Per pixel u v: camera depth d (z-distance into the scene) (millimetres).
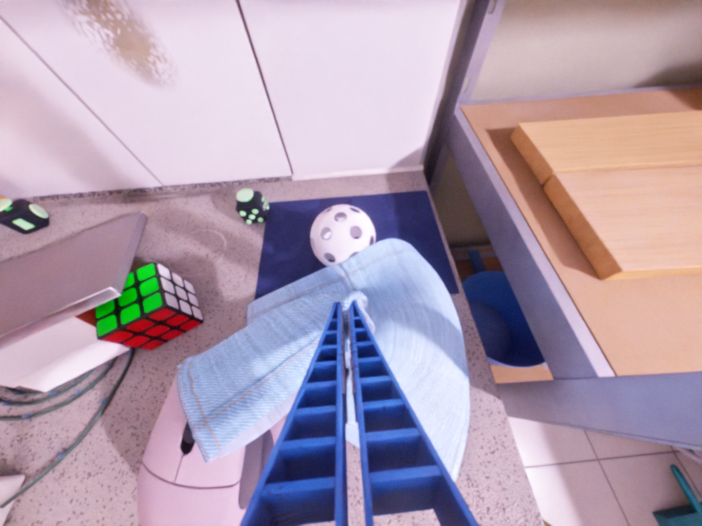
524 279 212
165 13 199
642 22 285
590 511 794
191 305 242
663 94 319
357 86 258
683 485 780
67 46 211
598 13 274
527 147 254
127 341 207
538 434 901
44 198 349
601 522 781
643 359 157
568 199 210
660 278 186
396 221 310
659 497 806
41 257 256
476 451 191
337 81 253
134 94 247
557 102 316
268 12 203
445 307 200
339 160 339
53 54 215
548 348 192
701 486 817
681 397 113
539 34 286
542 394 199
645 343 162
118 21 200
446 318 192
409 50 235
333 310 122
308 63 237
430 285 214
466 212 576
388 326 165
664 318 171
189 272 281
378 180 352
